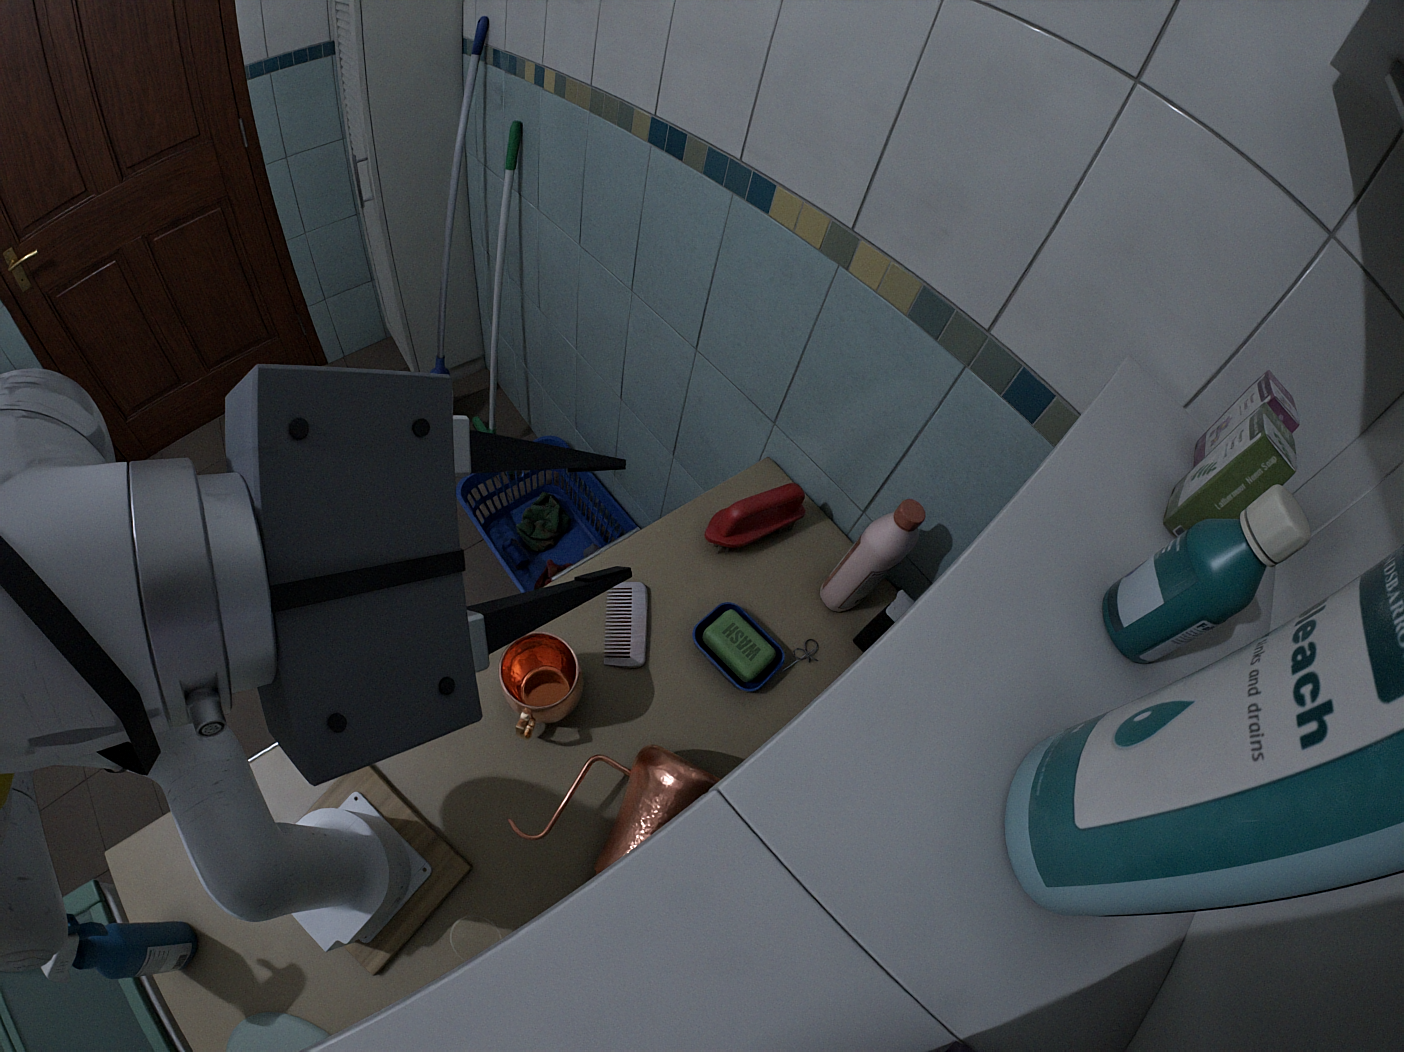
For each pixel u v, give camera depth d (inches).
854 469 30.90
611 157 33.52
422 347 68.59
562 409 62.23
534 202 44.79
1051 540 9.57
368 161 45.01
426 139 47.01
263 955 14.09
